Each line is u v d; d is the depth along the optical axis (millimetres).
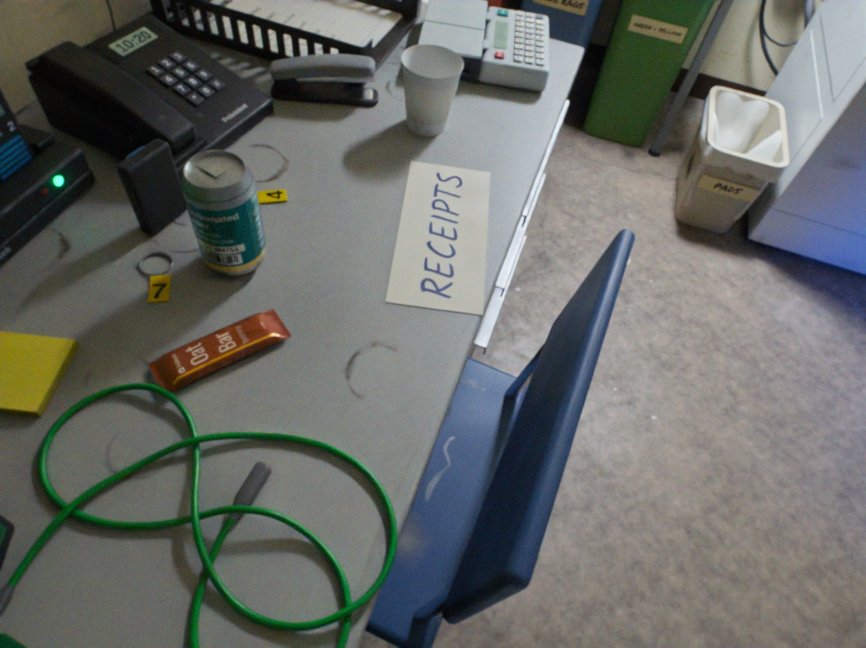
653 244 1847
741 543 1294
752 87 2314
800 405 1538
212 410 530
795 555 1292
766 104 1872
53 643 411
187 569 449
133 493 479
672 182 2051
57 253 617
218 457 505
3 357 527
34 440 495
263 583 450
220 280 620
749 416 1499
